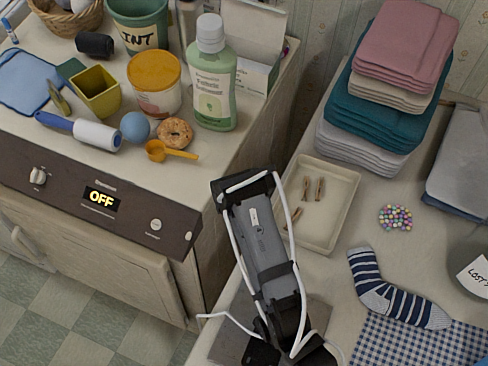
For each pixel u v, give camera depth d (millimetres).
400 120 971
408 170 1104
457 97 1198
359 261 982
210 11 1067
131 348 1818
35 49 1141
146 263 1108
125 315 1872
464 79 1168
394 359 919
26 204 1159
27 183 1034
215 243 1192
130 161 1008
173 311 1439
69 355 1804
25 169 1031
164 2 1066
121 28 1039
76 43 1089
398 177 1095
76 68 1074
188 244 967
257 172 674
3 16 1189
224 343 918
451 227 1042
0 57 1114
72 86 1054
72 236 1181
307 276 990
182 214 962
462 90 1197
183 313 1495
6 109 1064
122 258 1158
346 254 1012
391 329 944
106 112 1029
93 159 1009
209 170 1001
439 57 908
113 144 990
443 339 936
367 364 914
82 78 1002
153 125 1049
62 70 1068
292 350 648
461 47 1100
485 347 930
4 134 1034
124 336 1837
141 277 1234
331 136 1054
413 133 969
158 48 1100
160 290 1277
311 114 1512
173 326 1856
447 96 1199
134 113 975
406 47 910
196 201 969
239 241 772
